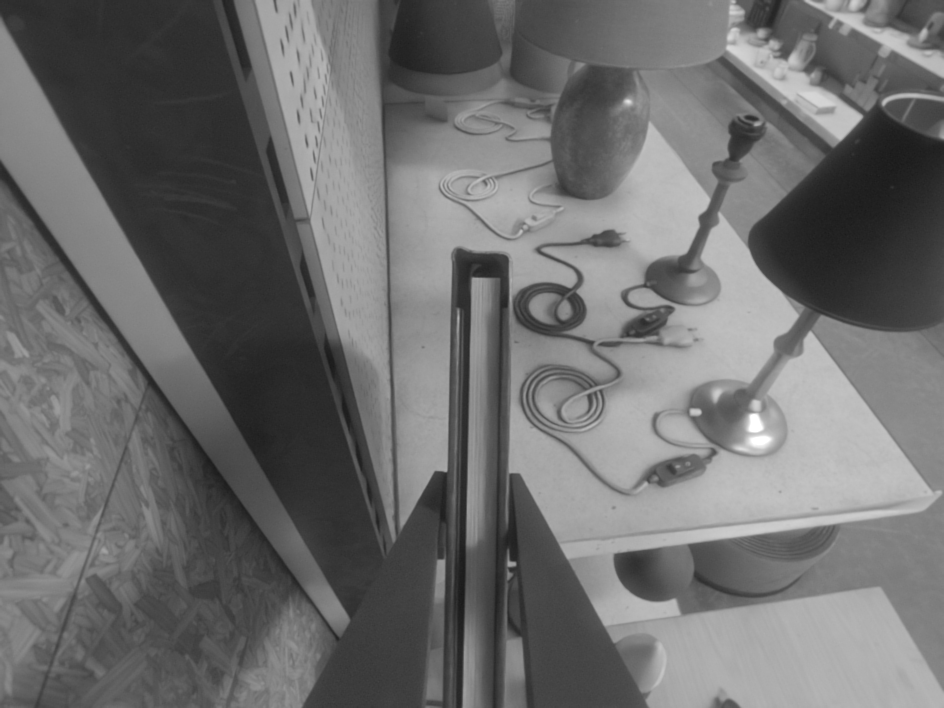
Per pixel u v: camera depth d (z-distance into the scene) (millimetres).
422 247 801
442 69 1131
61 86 146
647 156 1007
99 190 171
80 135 157
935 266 354
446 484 162
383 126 1089
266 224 188
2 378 160
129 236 184
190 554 274
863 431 594
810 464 564
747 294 746
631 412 605
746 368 653
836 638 574
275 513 356
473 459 150
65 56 141
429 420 591
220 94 153
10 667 153
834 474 557
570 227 845
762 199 2634
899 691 540
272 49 172
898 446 582
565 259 789
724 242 828
